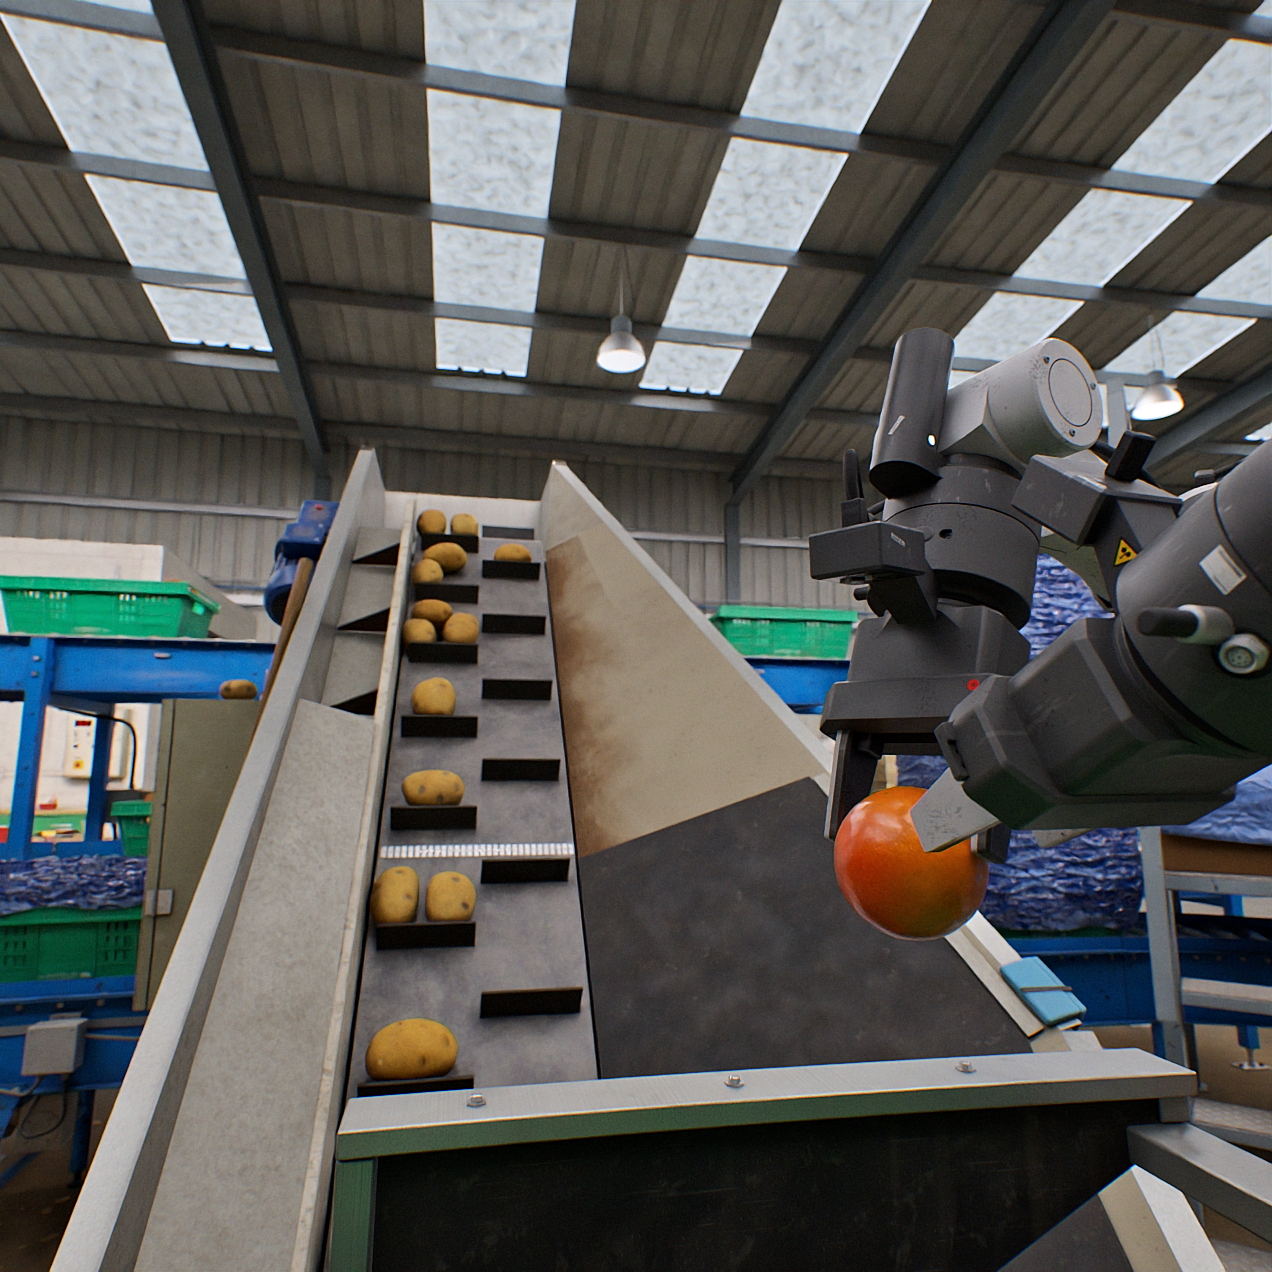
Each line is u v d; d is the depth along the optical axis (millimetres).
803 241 8367
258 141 7163
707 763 1527
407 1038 1115
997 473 482
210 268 8628
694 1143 567
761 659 3466
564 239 8029
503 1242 536
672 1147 564
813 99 6912
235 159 7096
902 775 3060
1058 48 5948
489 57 6511
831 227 8201
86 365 10120
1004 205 8011
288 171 7456
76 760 7216
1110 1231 815
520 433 11765
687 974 1242
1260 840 2065
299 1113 977
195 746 1713
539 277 8770
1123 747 292
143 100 6837
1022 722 328
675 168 7521
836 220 8117
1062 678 312
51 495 11106
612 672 1802
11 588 3023
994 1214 599
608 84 6706
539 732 1711
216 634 9063
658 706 1677
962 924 426
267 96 6769
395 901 1291
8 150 7123
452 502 2909
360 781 1386
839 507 13303
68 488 11188
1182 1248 782
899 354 520
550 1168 547
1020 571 469
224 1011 991
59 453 11202
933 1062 642
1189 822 356
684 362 10296
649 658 1792
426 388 10667
